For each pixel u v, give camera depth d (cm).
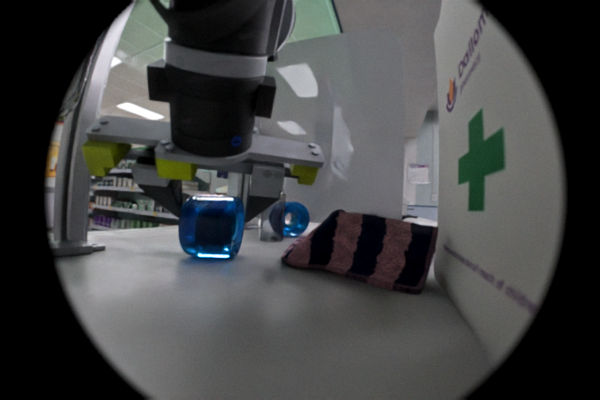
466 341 8.6
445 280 14.3
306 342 8.7
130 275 14.1
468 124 11.7
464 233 11.9
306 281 16.2
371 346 8.6
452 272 13.2
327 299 13.2
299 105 46.5
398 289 14.8
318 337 9.1
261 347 8.2
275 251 25.6
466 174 12.0
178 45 9.8
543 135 5.2
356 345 8.6
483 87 9.4
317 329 9.8
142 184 15.2
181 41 9.7
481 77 9.5
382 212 39.9
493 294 7.8
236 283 14.9
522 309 5.6
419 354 7.9
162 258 19.1
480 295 8.9
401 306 12.5
